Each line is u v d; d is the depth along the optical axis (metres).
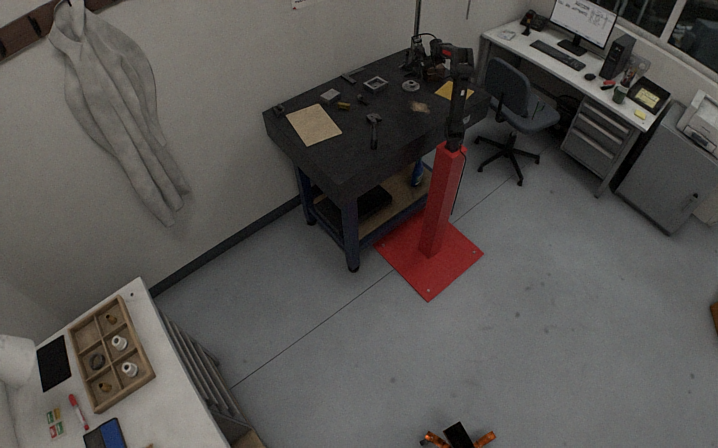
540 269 2.251
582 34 2.398
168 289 2.158
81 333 1.084
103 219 1.562
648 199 2.382
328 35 1.801
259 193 2.222
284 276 2.229
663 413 1.657
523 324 2.037
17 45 0.874
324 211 2.166
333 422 1.734
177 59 1.363
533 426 1.694
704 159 1.883
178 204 1.685
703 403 1.654
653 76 2.293
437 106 1.769
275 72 1.744
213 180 1.913
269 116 1.726
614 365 1.857
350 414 1.760
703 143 1.863
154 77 1.342
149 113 1.397
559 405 1.749
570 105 3.011
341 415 1.756
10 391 0.930
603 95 2.176
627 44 2.085
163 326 1.144
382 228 2.184
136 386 0.979
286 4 1.529
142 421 0.937
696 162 1.940
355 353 1.953
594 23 2.280
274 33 1.593
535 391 1.804
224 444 0.919
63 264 1.521
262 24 1.521
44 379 0.972
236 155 1.916
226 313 2.077
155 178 1.515
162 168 1.515
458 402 1.789
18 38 0.863
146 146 1.393
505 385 1.832
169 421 0.945
